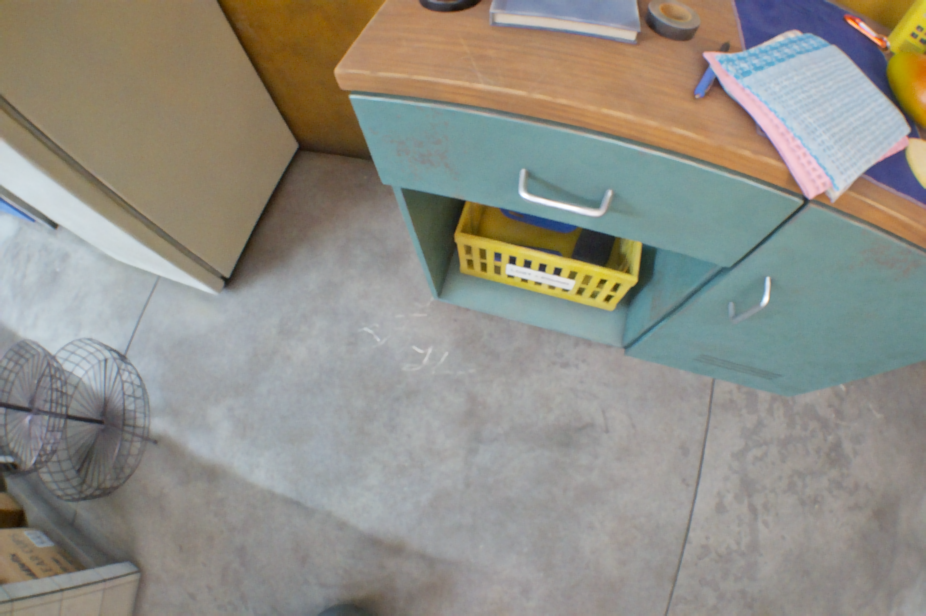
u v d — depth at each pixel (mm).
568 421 1009
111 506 951
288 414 1044
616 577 866
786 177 319
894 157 312
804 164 297
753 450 947
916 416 919
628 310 986
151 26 629
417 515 945
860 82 325
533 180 455
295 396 1060
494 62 362
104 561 854
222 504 960
